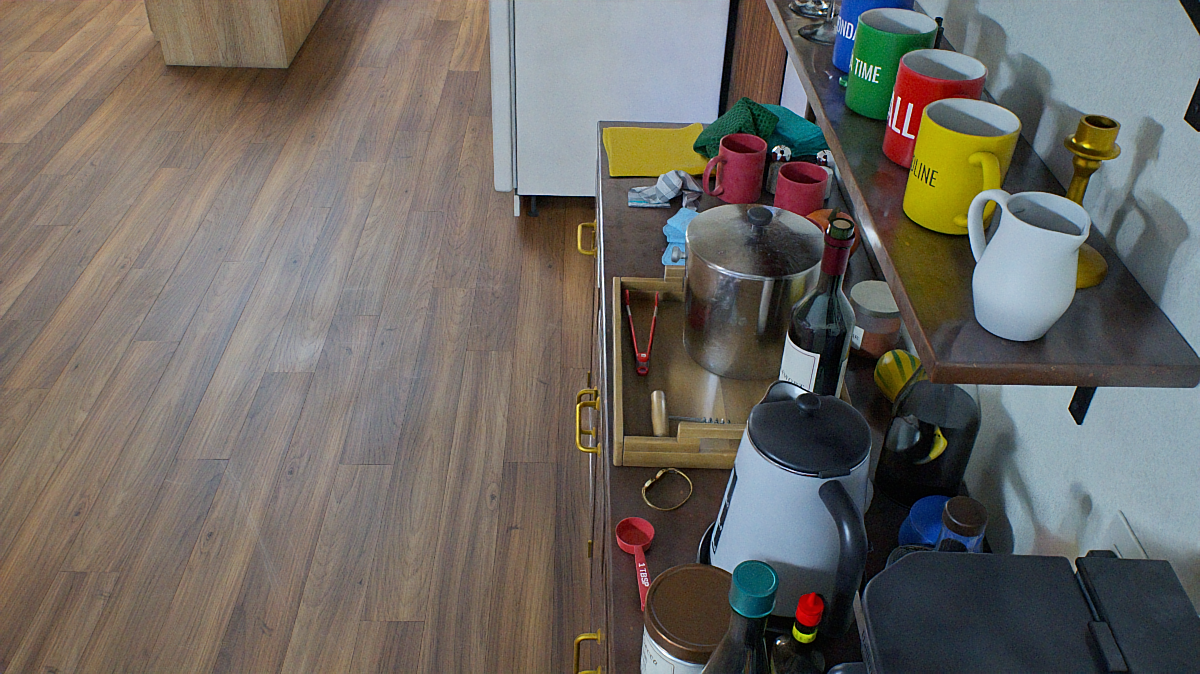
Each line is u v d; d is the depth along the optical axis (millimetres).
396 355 2789
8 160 3602
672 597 917
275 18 4227
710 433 1212
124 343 2787
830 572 1008
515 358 2798
